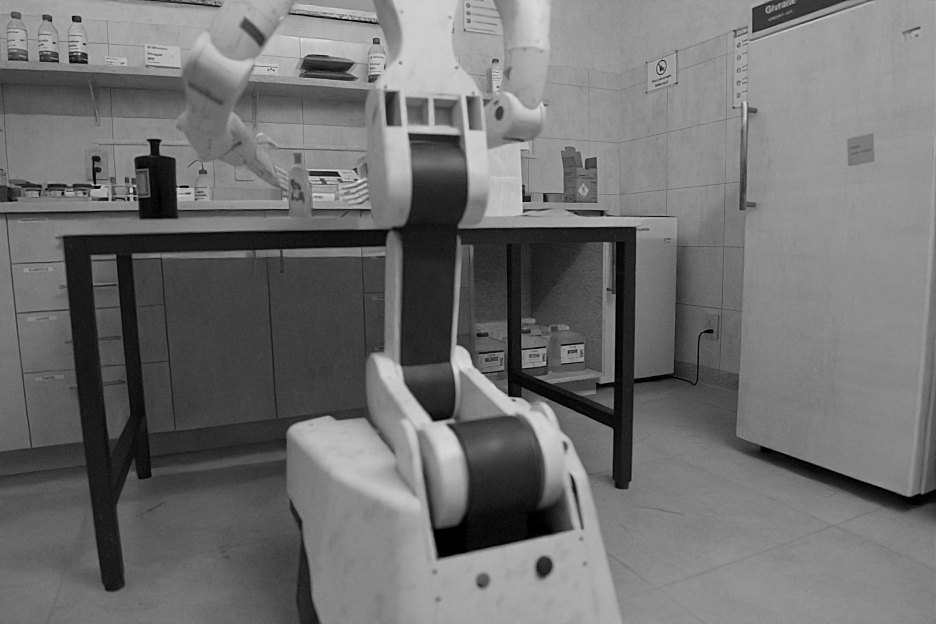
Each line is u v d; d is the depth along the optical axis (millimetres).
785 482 1814
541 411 1018
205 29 2589
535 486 911
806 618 1152
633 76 3392
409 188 1061
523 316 3386
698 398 2799
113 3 2431
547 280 3228
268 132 2748
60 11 2355
